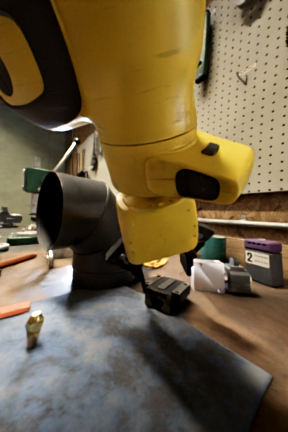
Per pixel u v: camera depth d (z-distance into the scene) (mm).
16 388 173
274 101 538
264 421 156
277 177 514
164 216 190
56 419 149
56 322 261
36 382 178
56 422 147
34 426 145
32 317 218
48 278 426
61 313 282
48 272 466
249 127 583
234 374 192
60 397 164
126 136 124
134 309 293
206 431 144
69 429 143
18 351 213
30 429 144
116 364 194
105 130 134
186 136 133
